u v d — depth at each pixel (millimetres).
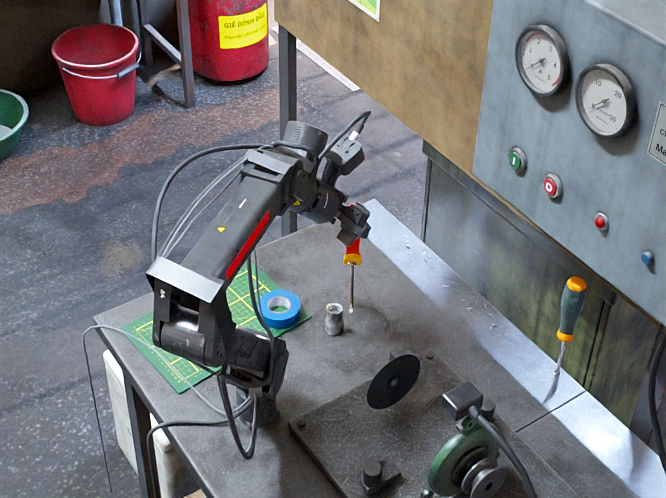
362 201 3214
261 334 1476
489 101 1413
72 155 3376
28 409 2546
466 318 1729
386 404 1524
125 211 3155
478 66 1577
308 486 1461
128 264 2966
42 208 3159
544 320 1864
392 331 1702
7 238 3047
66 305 2833
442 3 1601
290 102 2187
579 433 1544
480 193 1883
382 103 1849
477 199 1915
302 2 1972
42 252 3001
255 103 3637
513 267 1890
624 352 1820
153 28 3697
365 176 3316
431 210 2064
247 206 1304
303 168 1395
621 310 1725
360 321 1719
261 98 3663
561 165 1330
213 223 1282
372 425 1533
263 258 1837
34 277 2918
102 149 3405
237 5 3516
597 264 1335
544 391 1607
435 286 1789
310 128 1428
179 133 3485
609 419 1566
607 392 1869
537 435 1539
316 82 3753
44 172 3301
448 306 1751
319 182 1475
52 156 3370
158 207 1261
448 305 1752
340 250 1858
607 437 1539
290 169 1349
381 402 1513
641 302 1288
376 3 1755
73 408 2551
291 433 1534
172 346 1243
